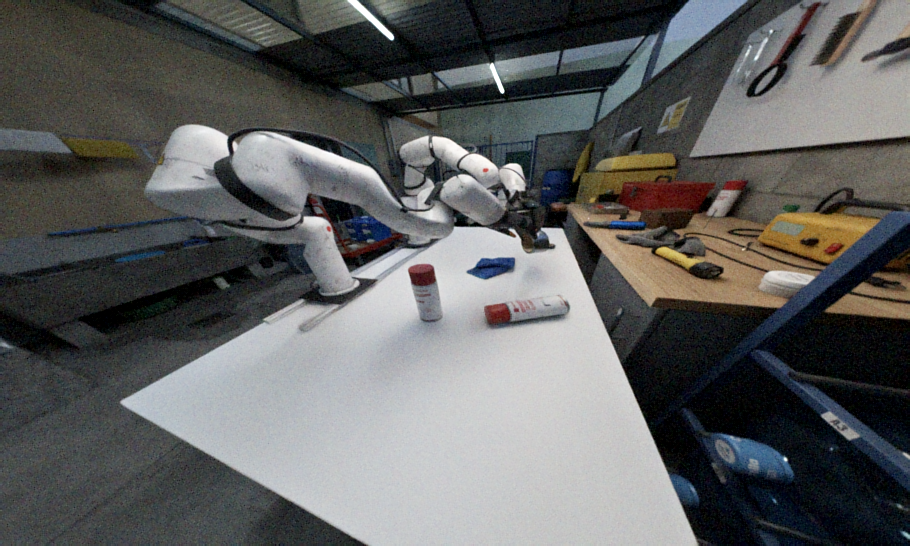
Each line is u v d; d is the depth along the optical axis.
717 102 1.118
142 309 1.733
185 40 2.081
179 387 0.422
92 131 1.702
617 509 0.237
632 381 0.598
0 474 0.808
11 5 1.400
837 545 0.334
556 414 0.334
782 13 0.883
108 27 1.714
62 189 1.620
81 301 1.427
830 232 0.493
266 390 0.404
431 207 0.384
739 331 0.426
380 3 4.530
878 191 0.581
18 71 1.440
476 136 7.599
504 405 0.351
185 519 0.667
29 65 1.469
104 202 1.785
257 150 0.265
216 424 0.350
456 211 0.480
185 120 2.139
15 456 0.863
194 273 1.902
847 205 0.515
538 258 0.940
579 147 4.330
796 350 0.416
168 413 0.373
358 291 0.707
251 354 0.495
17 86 1.442
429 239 1.231
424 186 1.030
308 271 2.557
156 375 1.210
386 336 0.525
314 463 0.293
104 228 1.704
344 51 2.603
